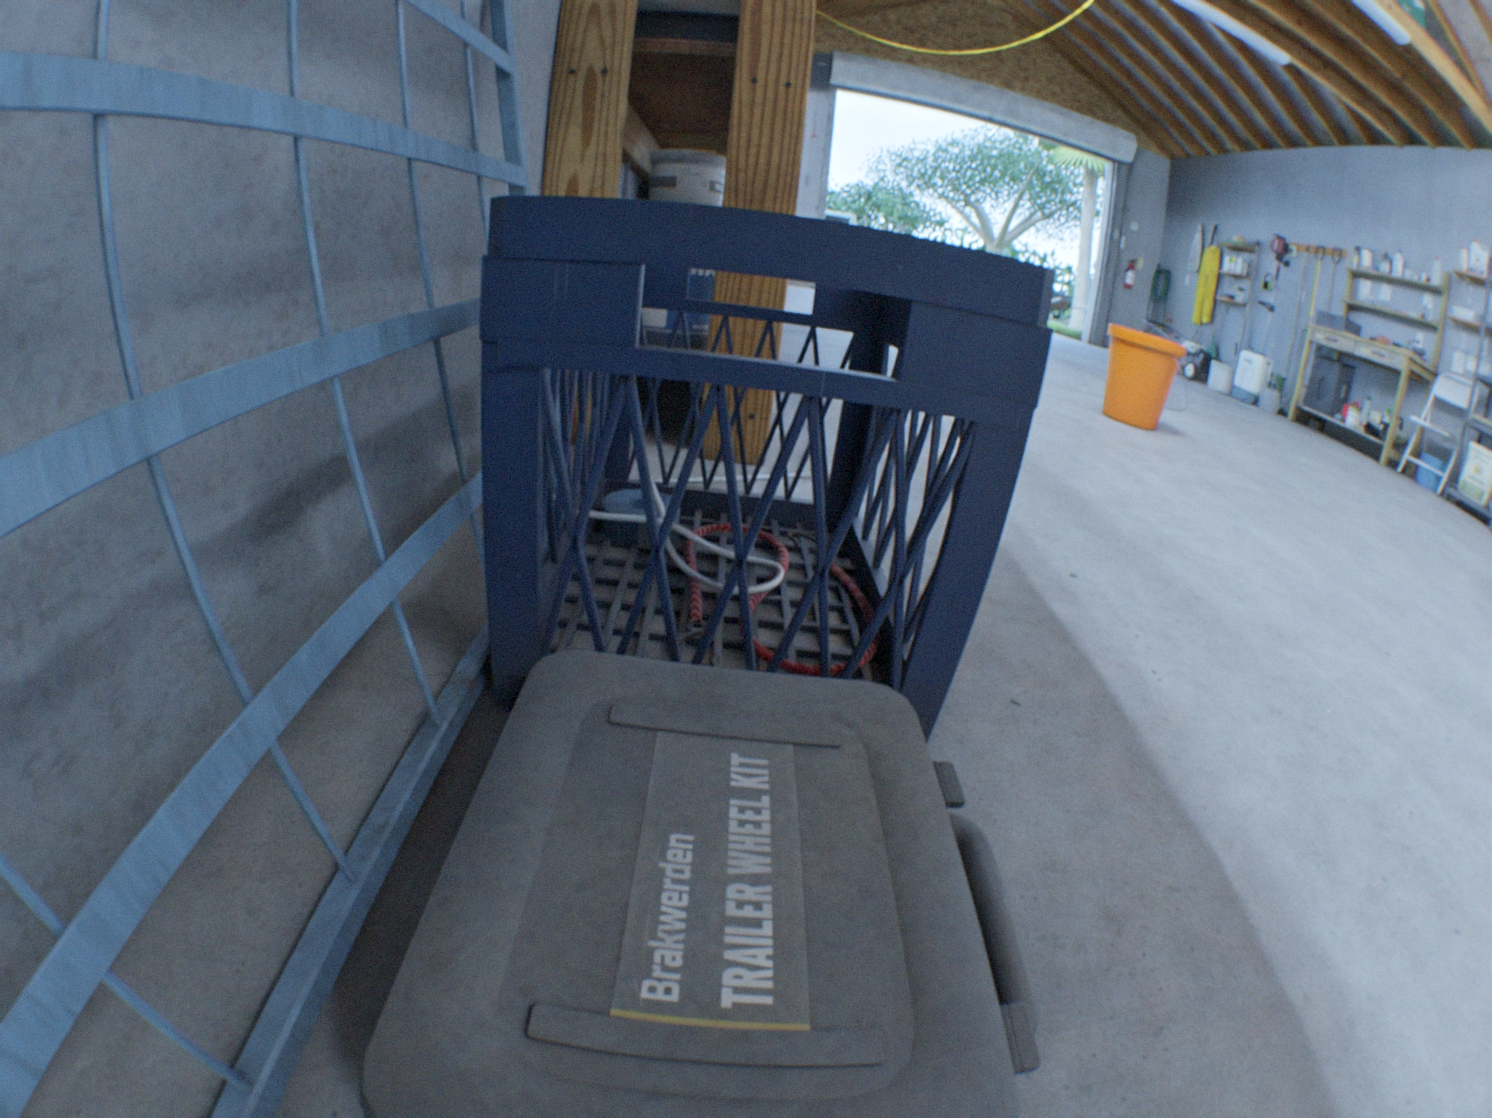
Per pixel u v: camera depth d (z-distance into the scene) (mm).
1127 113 5506
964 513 289
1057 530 711
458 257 517
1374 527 984
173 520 154
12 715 136
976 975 149
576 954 158
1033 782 323
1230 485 1085
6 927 106
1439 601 583
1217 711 375
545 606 436
